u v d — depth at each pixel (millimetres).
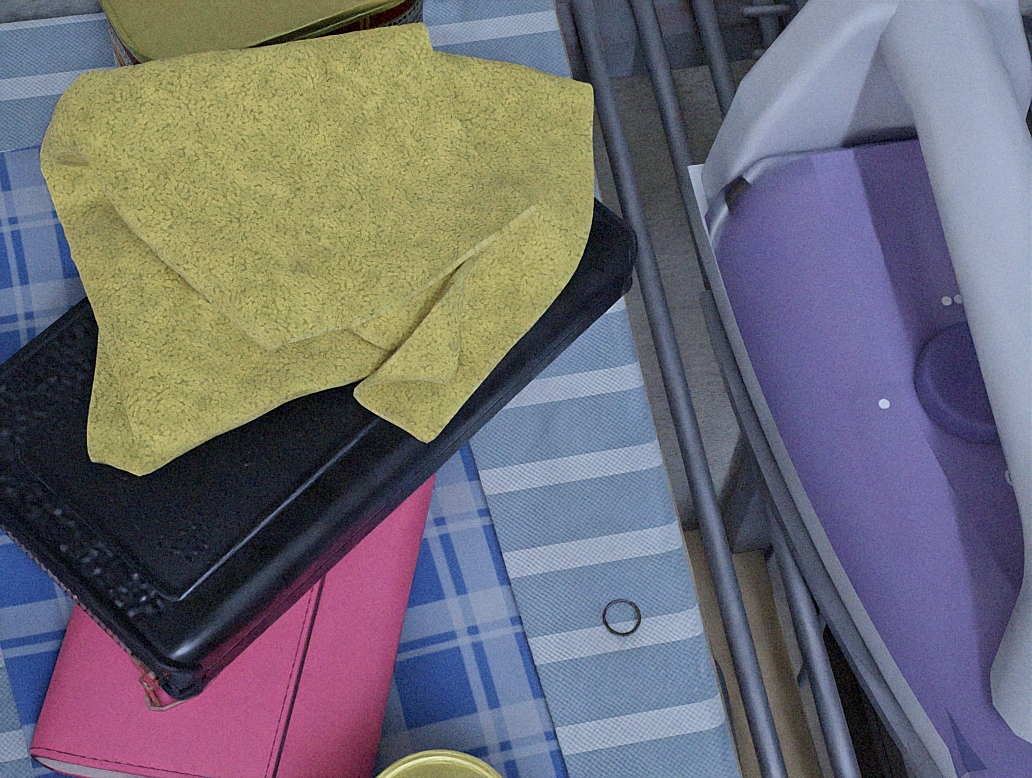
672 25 738
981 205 537
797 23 596
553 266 588
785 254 614
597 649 597
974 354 580
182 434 547
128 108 566
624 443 627
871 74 598
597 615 601
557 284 587
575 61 740
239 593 542
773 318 618
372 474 560
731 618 628
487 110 609
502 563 607
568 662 594
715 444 1207
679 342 1066
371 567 580
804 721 1227
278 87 577
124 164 565
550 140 609
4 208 652
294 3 595
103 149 564
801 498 626
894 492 580
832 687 619
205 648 537
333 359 564
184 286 565
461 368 571
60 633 589
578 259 591
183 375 551
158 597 540
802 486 622
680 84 838
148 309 561
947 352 579
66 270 643
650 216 935
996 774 569
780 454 633
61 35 686
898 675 598
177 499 552
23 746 576
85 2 716
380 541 584
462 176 592
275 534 550
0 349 629
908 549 578
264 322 553
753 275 626
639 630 600
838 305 600
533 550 610
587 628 599
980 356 533
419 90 601
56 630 589
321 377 559
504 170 600
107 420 558
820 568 627
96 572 543
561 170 604
